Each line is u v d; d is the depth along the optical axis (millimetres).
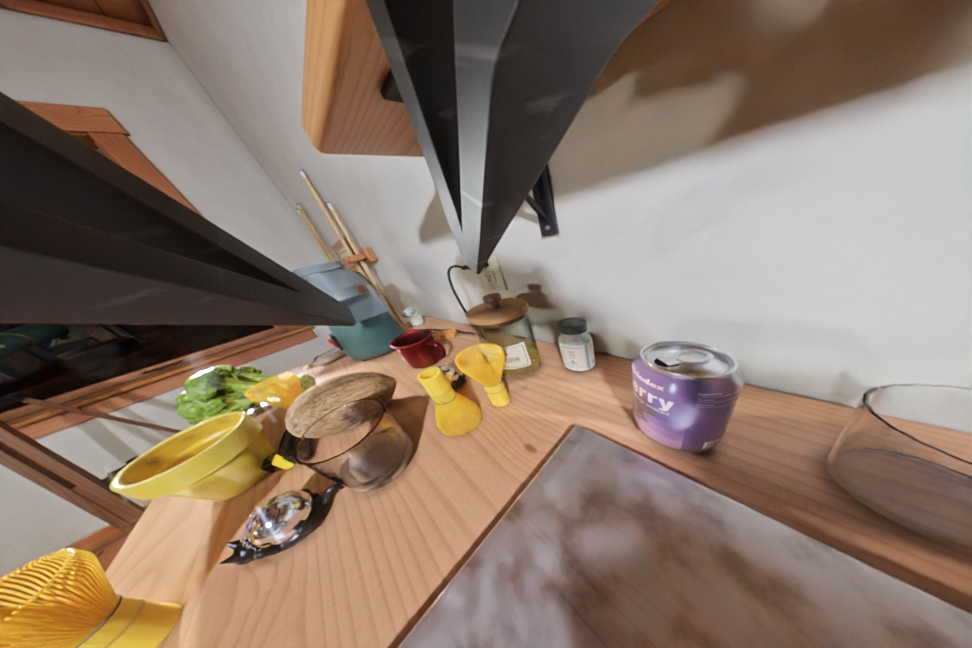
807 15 122
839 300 173
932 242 136
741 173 168
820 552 125
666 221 213
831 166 143
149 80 920
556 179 255
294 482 261
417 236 536
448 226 436
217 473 239
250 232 1183
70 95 827
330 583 168
